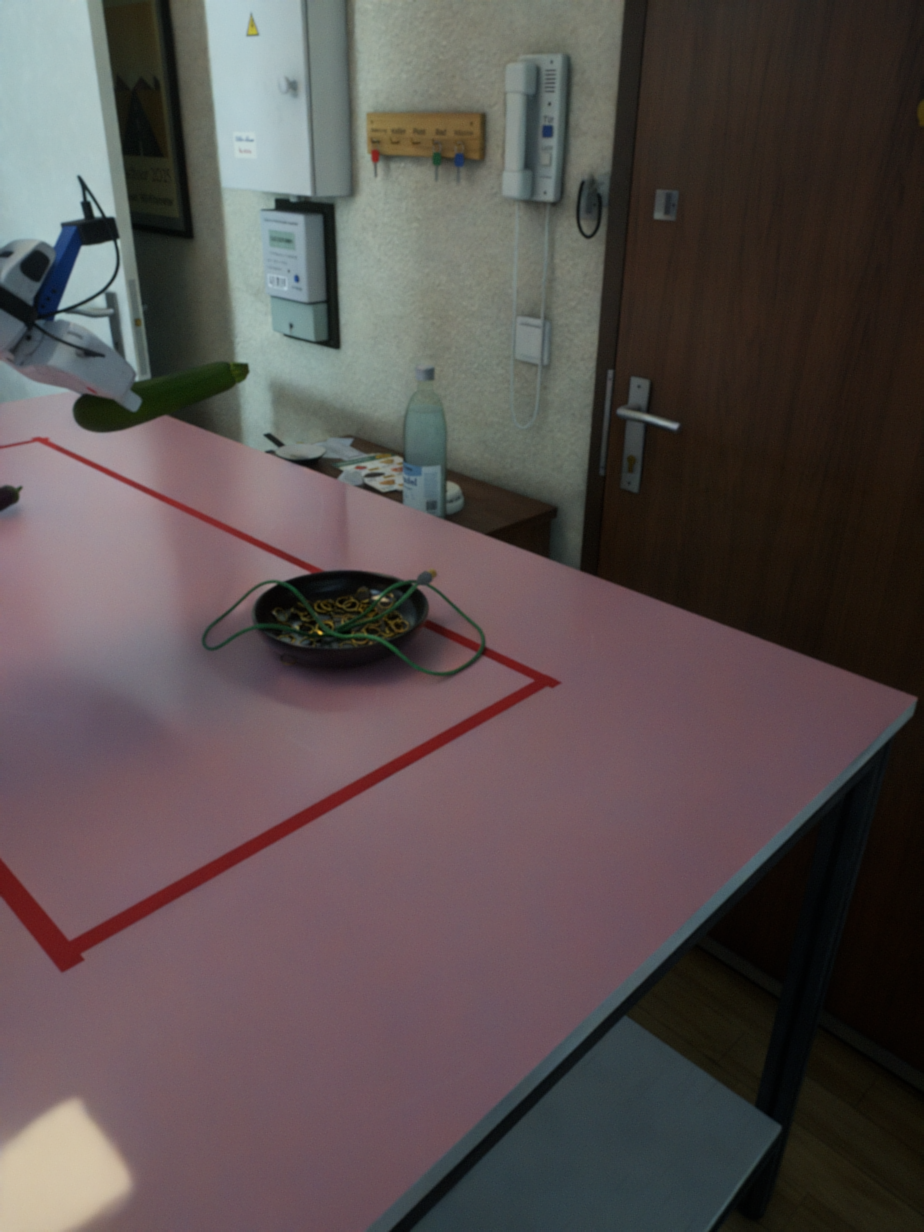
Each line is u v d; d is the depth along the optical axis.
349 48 1.895
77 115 2.186
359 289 2.097
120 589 1.268
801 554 1.498
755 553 1.557
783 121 1.315
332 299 2.151
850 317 1.331
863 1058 1.708
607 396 1.678
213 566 1.339
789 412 1.440
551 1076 0.685
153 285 2.746
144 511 1.523
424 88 1.786
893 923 1.583
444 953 0.719
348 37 1.888
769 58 1.303
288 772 0.916
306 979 0.695
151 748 0.948
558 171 1.611
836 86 1.253
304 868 0.798
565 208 1.641
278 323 2.255
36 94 2.240
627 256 1.560
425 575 1.179
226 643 1.088
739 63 1.335
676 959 0.794
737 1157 1.295
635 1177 1.268
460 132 1.734
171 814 0.858
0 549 1.380
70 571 1.316
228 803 0.873
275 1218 0.543
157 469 1.708
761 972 1.822
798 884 1.701
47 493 1.590
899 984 1.611
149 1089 0.614
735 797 0.892
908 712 1.046
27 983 0.688
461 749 0.954
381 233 1.991
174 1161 0.571
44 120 2.257
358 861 0.807
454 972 0.703
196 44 2.251
